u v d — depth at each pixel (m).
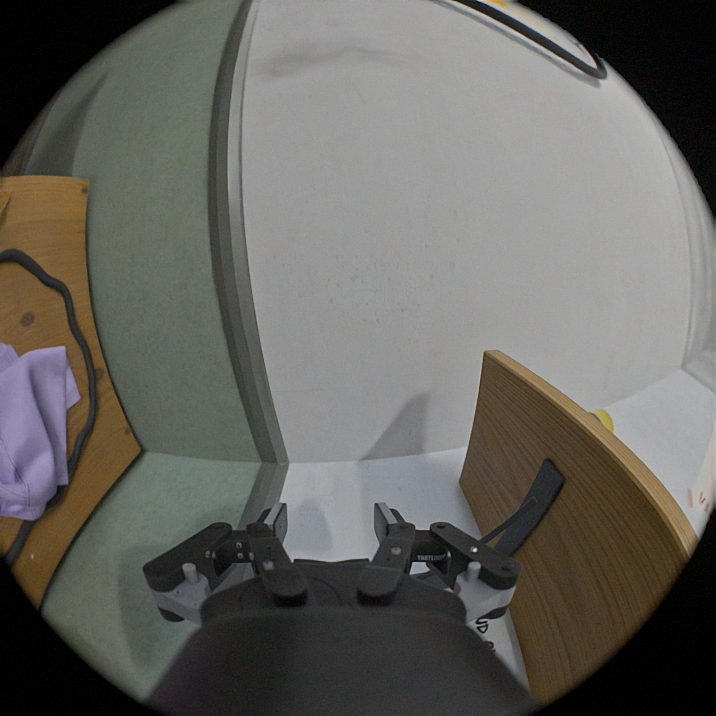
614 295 0.225
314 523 0.230
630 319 0.236
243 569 0.161
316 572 0.068
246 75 0.135
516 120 0.150
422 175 0.198
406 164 0.194
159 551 0.165
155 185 0.188
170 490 0.260
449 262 0.231
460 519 0.209
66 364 0.171
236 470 0.311
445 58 0.118
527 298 0.240
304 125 0.176
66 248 0.147
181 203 0.202
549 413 0.112
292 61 0.131
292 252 0.230
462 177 0.195
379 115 0.171
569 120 0.121
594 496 0.064
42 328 0.126
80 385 0.197
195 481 0.284
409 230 0.221
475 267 0.231
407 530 0.099
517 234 0.213
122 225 0.202
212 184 0.190
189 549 0.065
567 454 0.092
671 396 0.210
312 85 0.152
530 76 0.098
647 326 0.236
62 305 0.160
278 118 0.171
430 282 0.239
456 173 0.194
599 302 0.233
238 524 0.218
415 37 0.102
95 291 0.232
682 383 0.211
